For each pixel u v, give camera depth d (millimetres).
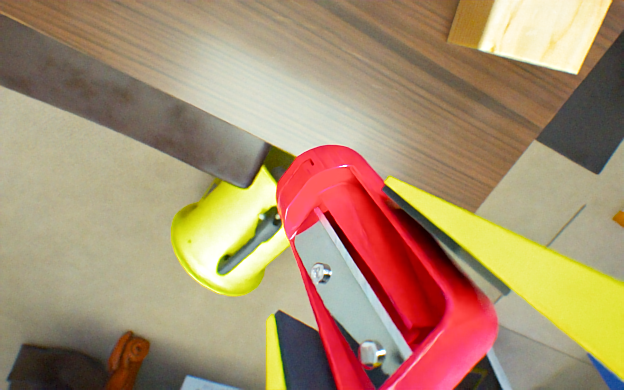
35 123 1239
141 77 347
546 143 554
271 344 78
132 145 1286
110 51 336
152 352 1677
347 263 91
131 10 324
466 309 63
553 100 374
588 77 532
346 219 96
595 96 542
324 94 361
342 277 90
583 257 1568
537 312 1682
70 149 1281
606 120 556
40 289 1509
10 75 502
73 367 1590
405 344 72
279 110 365
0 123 1234
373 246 89
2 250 1428
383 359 73
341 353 80
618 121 558
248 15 330
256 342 1682
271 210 940
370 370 74
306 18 333
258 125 370
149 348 1606
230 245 1003
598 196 1458
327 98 363
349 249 111
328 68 351
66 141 1269
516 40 262
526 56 267
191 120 538
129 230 1420
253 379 1777
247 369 1749
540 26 259
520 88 368
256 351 1705
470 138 387
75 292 1524
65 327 1595
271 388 68
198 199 1381
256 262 1055
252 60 345
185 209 1177
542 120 382
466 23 300
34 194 1342
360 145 384
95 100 526
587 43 264
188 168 1330
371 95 364
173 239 1041
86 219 1392
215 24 331
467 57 353
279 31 336
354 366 77
